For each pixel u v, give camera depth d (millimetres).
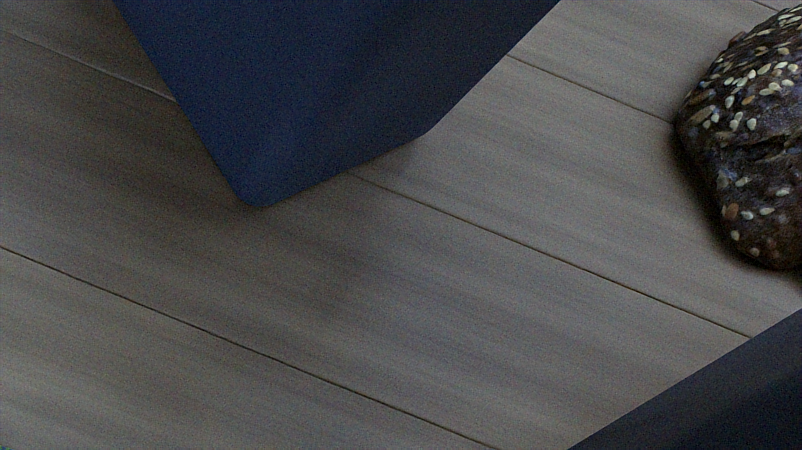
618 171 245
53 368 203
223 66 191
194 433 203
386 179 233
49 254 212
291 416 208
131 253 215
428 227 230
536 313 226
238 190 214
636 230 239
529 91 249
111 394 203
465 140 241
